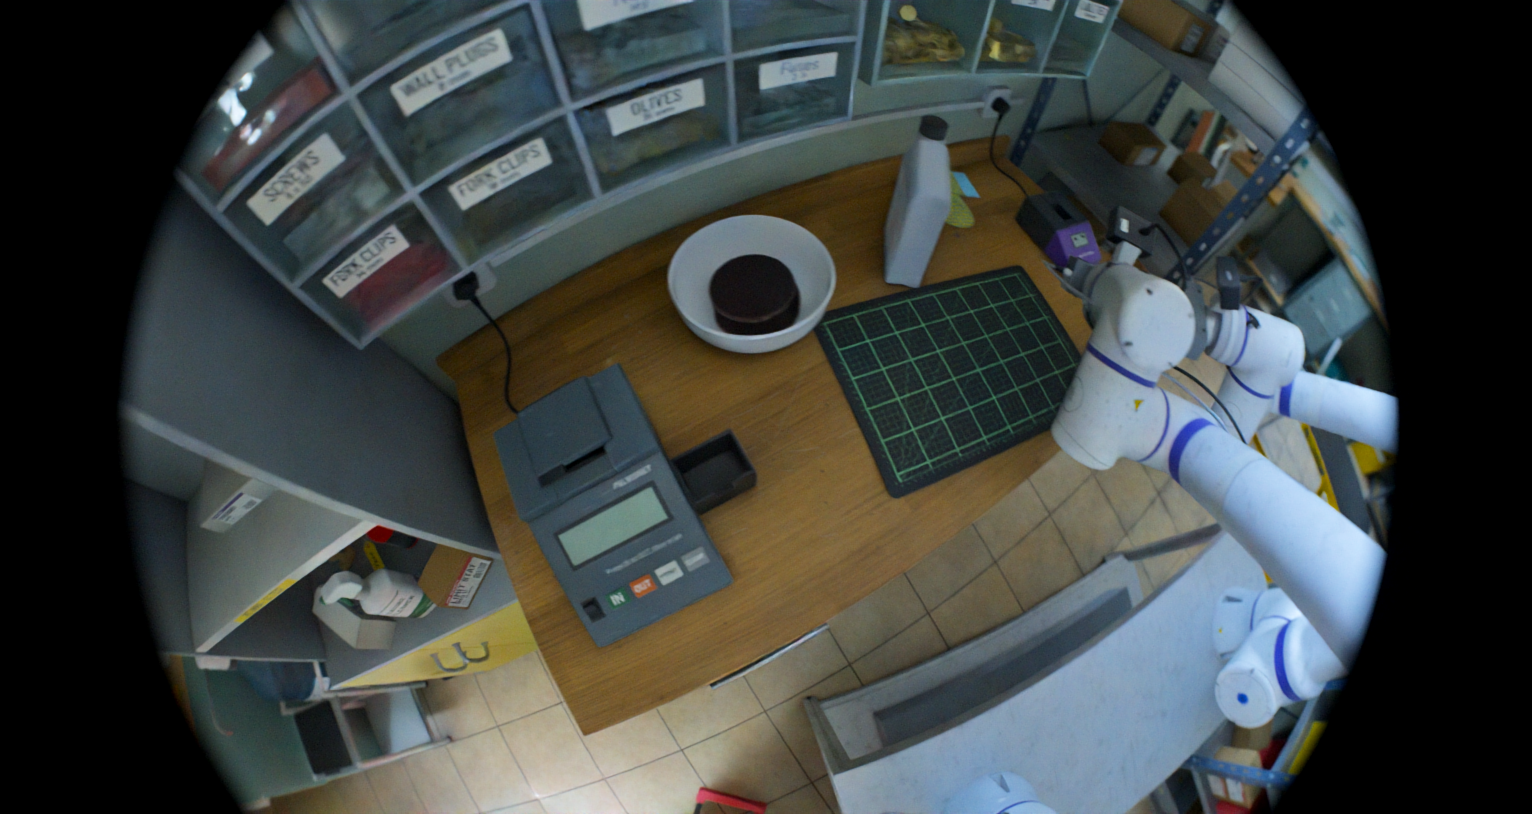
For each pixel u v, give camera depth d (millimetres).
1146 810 921
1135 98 855
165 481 299
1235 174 1209
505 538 573
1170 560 1322
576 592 497
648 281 724
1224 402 462
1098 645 647
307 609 593
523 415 515
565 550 499
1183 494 1421
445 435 615
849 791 586
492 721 1193
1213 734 682
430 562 586
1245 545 240
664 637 528
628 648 522
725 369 660
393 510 398
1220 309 397
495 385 662
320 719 719
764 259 666
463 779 1091
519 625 829
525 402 649
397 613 557
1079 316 697
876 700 1110
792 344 673
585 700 495
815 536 572
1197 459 326
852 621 1335
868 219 772
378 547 678
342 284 285
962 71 460
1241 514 246
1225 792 533
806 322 574
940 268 729
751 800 1055
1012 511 1442
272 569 332
